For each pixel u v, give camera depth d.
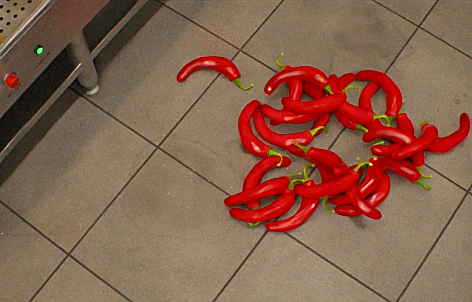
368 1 1.908
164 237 1.674
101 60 1.855
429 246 1.651
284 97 1.738
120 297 1.622
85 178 1.733
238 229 1.678
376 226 1.673
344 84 1.784
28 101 1.638
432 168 1.724
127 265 1.650
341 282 1.625
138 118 1.790
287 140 1.724
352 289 1.618
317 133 1.748
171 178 1.728
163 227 1.683
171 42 1.870
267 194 1.649
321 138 1.760
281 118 1.725
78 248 1.667
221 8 1.907
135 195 1.714
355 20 1.885
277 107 1.793
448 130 1.761
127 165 1.743
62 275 1.643
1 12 1.364
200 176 1.729
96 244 1.670
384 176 1.687
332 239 1.664
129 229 1.683
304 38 1.867
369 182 1.657
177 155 1.750
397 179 1.716
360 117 1.705
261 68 1.835
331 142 1.755
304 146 1.720
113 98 1.812
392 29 1.873
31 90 1.648
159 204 1.704
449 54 1.843
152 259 1.654
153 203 1.706
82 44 1.626
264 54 1.851
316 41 1.863
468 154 1.736
